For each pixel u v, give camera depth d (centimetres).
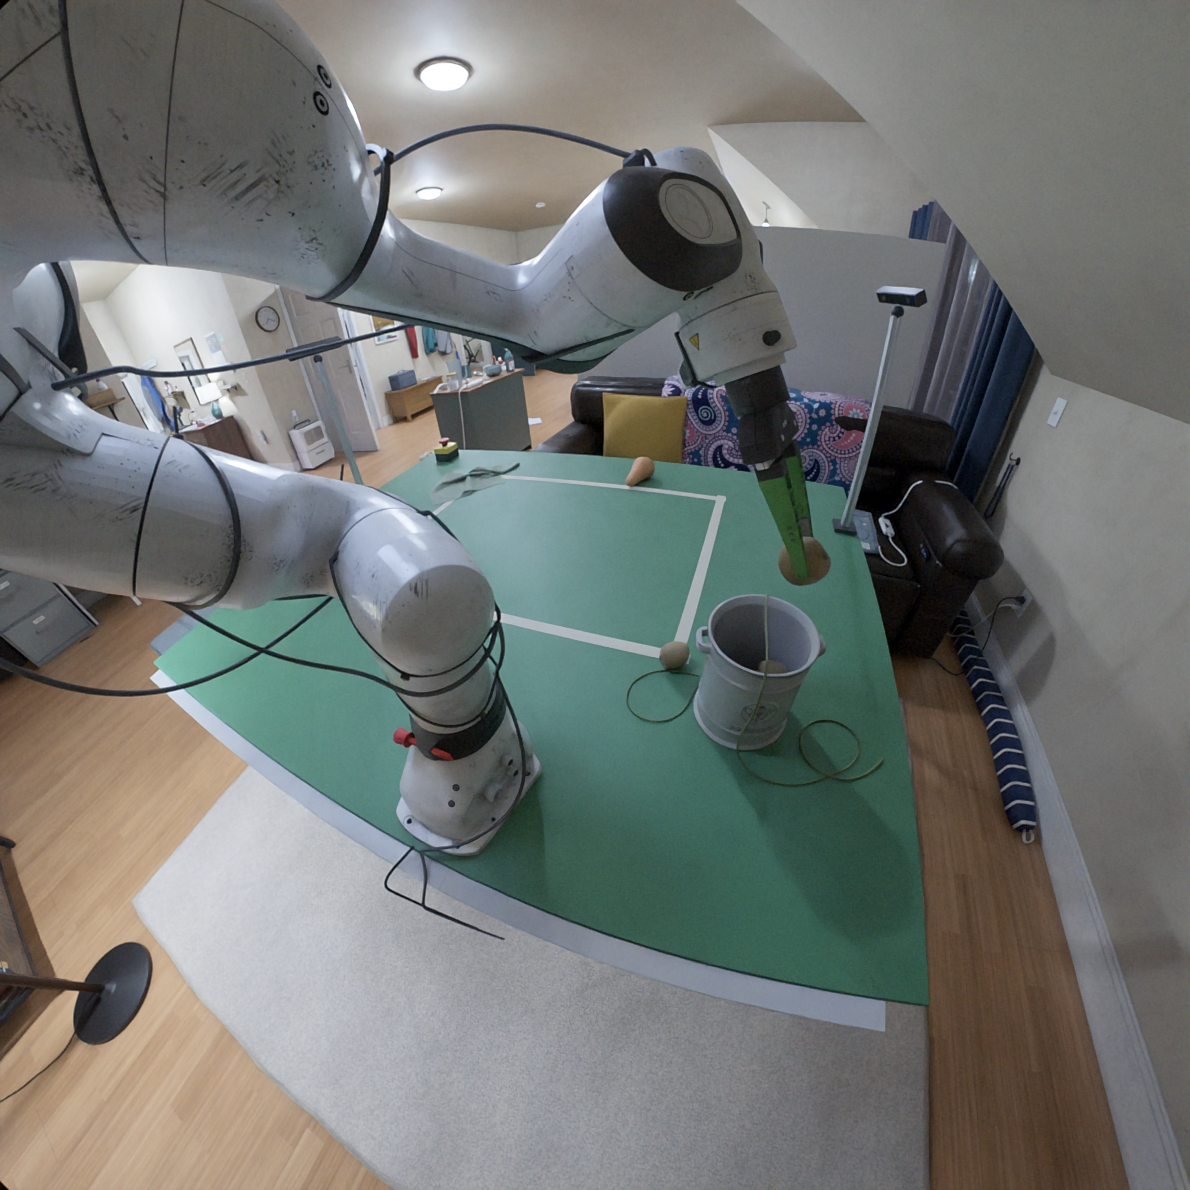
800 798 47.9
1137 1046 43.8
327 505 29.1
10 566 12.4
